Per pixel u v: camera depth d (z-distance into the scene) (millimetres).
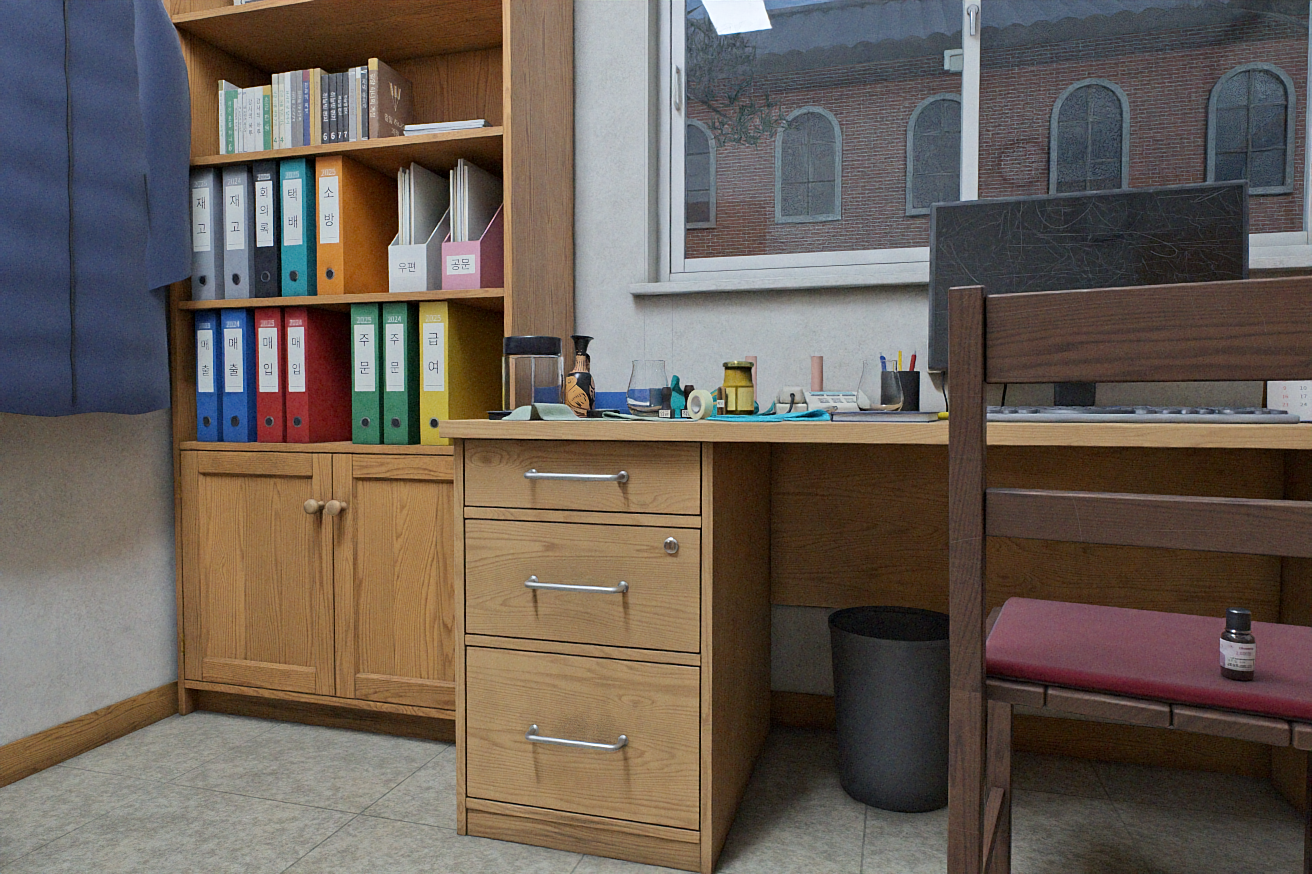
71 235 1592
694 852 1326
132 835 1439
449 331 1790
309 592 1893
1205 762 1699
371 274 1950
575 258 2051
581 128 2034
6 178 1478
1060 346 798
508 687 1405
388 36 2001
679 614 1316
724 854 1381
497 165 1928
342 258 1850
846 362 1877
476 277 1781
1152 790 1615
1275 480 1605
